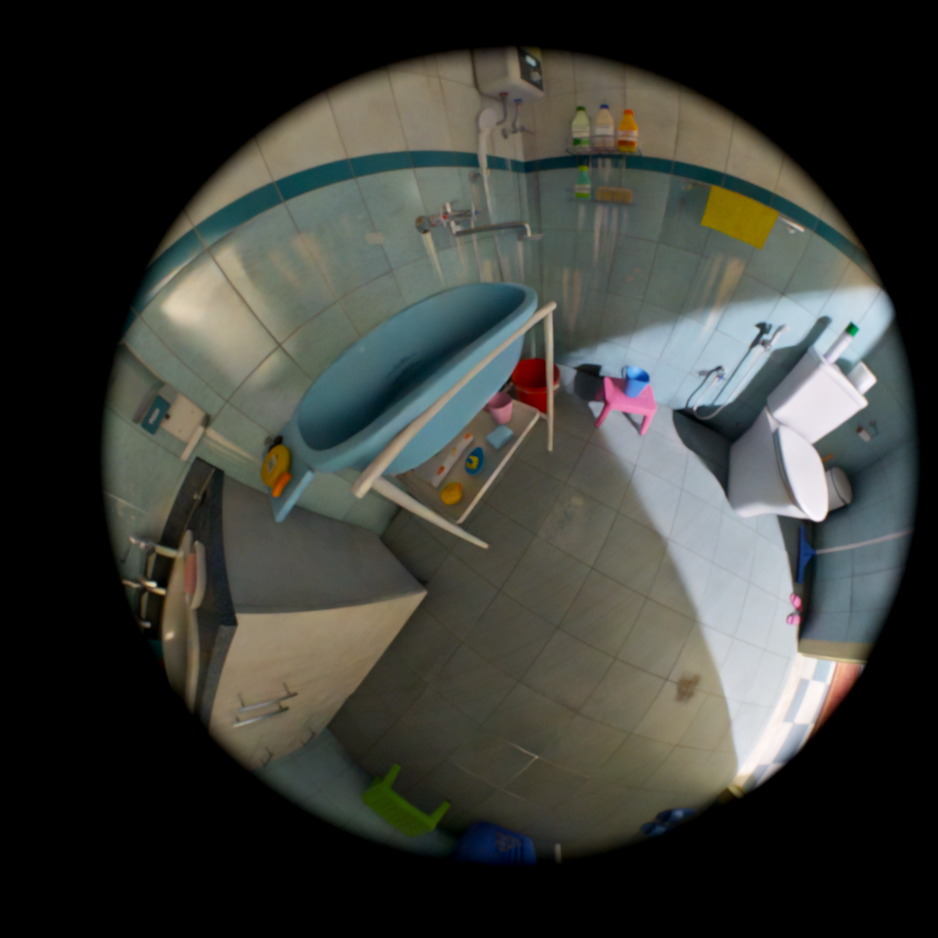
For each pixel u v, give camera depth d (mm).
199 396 169
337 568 437
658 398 1164
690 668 472
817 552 401
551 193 539
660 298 711
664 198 346
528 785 277
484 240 620
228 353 202
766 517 702
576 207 557
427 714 503
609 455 1046
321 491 581
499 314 556
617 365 1180
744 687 310
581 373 1391
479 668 624
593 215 557
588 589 748
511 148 351
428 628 723
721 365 734
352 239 301
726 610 555
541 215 657
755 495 616
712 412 954
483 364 335
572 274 867
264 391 318
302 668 232
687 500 860
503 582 806
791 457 430
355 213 257
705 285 528
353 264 349
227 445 264
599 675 555
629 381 887
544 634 679
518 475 1053
